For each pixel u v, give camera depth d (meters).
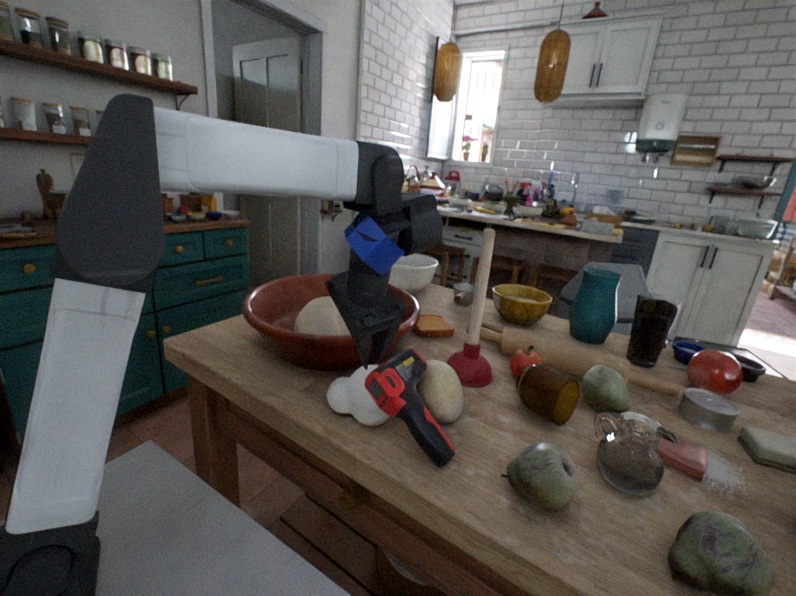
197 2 1.980
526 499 0.469
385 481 0.492
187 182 0.290
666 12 3.376
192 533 0.464
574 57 3.569
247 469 1.589
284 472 0.705
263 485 1.519
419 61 3.955
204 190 0.309
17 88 1.485
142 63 1.726
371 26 3.189
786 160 3.011
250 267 3.777
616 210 3.563
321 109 2.884
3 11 1.411
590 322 0.929
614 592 0.370
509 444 0.564
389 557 1.082
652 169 3.667
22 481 0.284
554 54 2.540
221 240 1.942
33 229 1.322
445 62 2.962
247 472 1.574
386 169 0.388
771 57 3.083
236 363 0.711
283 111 3.067
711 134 3.383
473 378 0.706
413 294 1.191
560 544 0.414
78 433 0.298
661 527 0.448
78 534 0.310
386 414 0.569
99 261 0.258
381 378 0.515
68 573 0.306
